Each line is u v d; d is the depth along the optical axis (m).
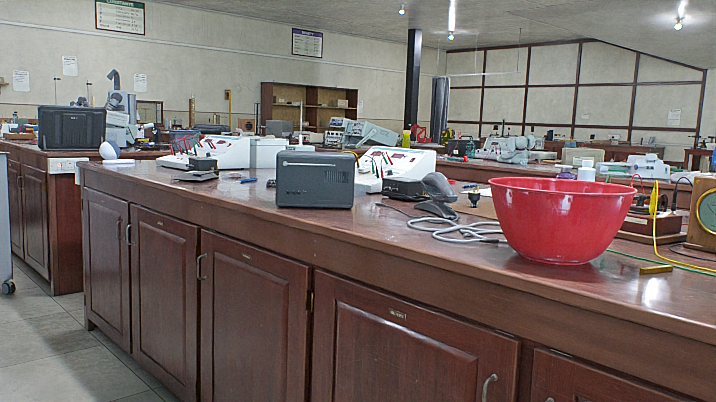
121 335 2.608
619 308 0.896
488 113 13.868
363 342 1.360
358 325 1.370
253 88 11.061
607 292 0.943
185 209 2.062
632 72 11.316
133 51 9.474
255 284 1.709
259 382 1.728
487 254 1.184
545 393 1.008
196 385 2.055
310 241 1.516
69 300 3.488
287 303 1.599
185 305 2.091
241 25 10.720
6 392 2.346
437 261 1.167
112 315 2.674
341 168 1.663
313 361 1.517
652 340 0.881
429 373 1.209
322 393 1.497
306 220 1.501
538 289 0.999
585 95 12.050
